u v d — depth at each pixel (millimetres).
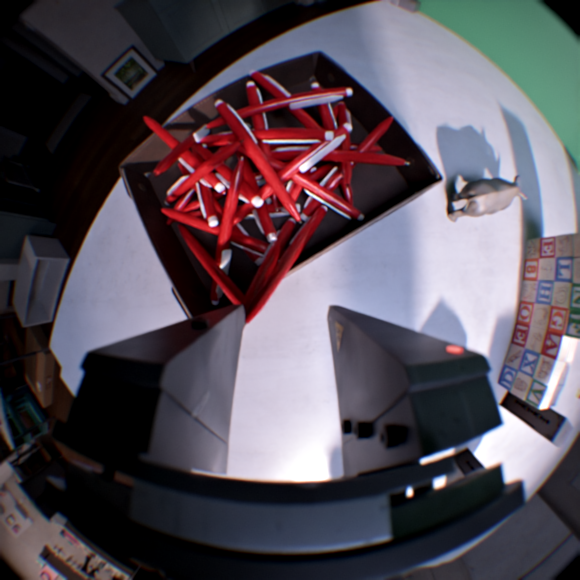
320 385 235
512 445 224
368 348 65
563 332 123
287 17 915
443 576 495
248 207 187
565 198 181
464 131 198
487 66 168
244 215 191
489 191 152
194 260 231
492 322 216
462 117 196
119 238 238
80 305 251
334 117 187
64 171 1127
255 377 239
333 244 175
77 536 779
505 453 226
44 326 1238
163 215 223
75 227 1145
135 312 243
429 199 212
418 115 203
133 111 1057
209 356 70
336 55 201
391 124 171
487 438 226
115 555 1104
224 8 602
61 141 1114
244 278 229
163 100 1041
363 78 203
